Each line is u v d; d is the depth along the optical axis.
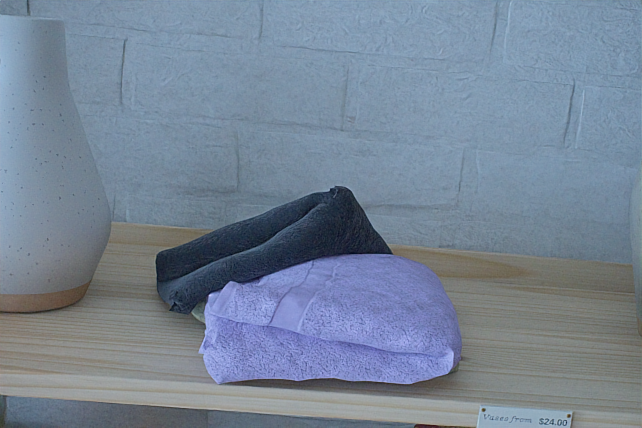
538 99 0.858
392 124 0.856
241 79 0.841
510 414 0.586
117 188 0.859
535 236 0.887
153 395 0.574
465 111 0.857
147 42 0.831
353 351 0.580
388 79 0.846
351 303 0.583
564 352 0.699
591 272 0.887
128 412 0.907
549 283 0.887
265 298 0.574
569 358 0.687
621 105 0.862
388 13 0.833
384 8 0.832
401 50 0.841
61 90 0.665
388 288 0.617
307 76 0.843
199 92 0.841
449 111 0.856
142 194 0.861
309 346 0.577
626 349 0.720
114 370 0.581
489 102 0.856
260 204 0.869
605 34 0.847
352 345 0.584
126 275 0.788
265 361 0.566
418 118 0.856
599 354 0.702
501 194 0.876
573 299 0.849
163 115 0.846
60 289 0.671
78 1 0.818
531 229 0.885
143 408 0.907
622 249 0.894
